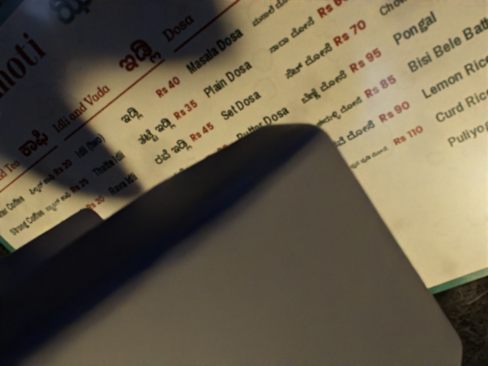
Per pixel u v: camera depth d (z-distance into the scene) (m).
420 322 0.073
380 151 0.164
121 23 0.158
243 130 0.170
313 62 0.152
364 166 0.168
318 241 0.058
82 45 0.165
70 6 0.158
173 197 0.058
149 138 0.180
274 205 0.054
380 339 0.064
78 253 0.053
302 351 0.053
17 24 0.165
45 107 0.182
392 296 0.069
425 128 0.157
